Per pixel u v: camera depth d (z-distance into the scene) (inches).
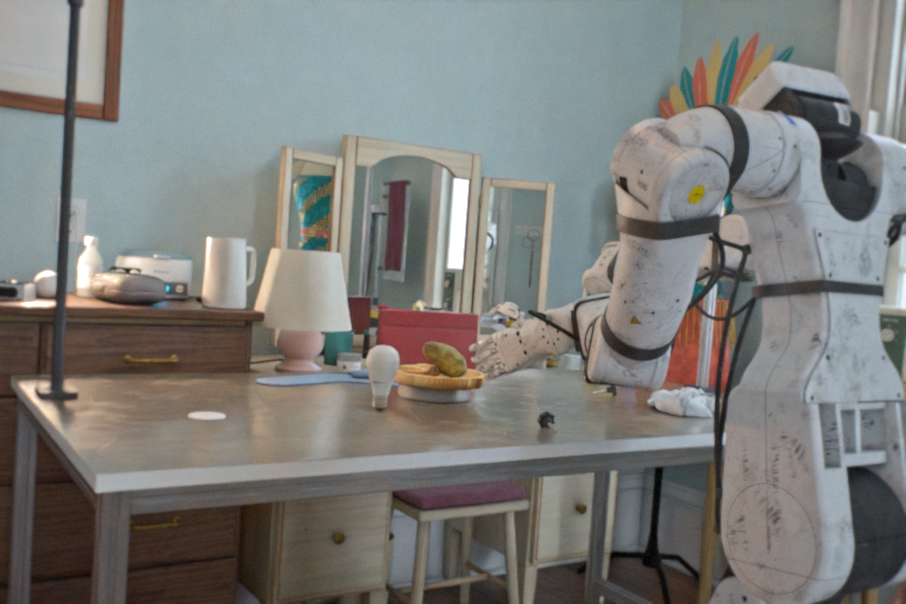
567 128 123.46
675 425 65.19
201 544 80.32
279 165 101.36
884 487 42.28
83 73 88.97
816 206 40.87
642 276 40.29
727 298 124.69
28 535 66.26
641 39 129.50
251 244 100.34
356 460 47.87
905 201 45.96
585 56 124.13
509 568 98.71
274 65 100.07
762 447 41.53
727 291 124.73
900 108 106.52
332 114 104.35
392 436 53.94
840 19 110.44
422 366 73.65
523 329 60.90
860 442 43.91
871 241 42.97
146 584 77.94
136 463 43.17
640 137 39.44
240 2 97.42
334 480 47.70
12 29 85.26
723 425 44.02
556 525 103.03
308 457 46.96
